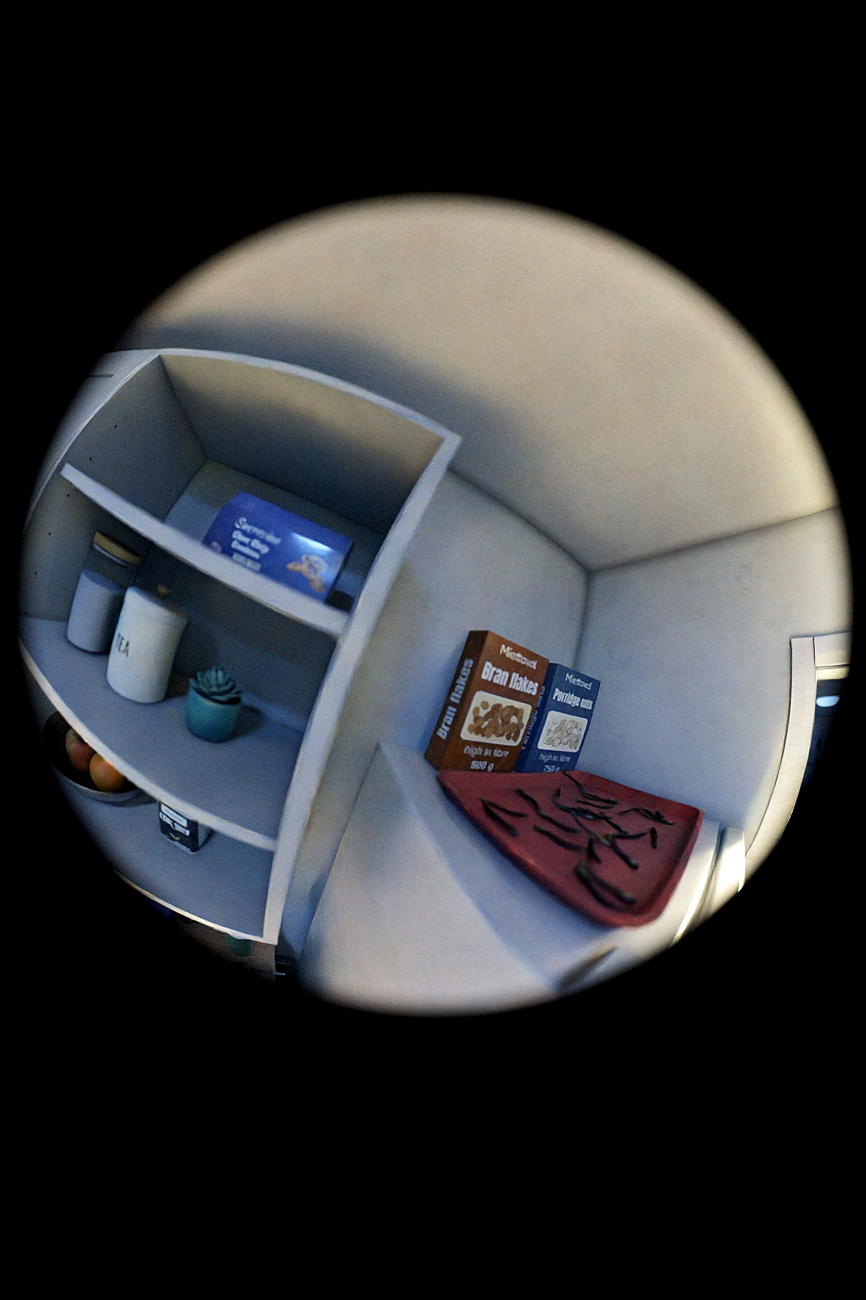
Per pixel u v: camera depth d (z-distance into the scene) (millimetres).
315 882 326
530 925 62
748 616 262
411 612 539
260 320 212
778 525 184
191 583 341
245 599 389
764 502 190
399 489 345
